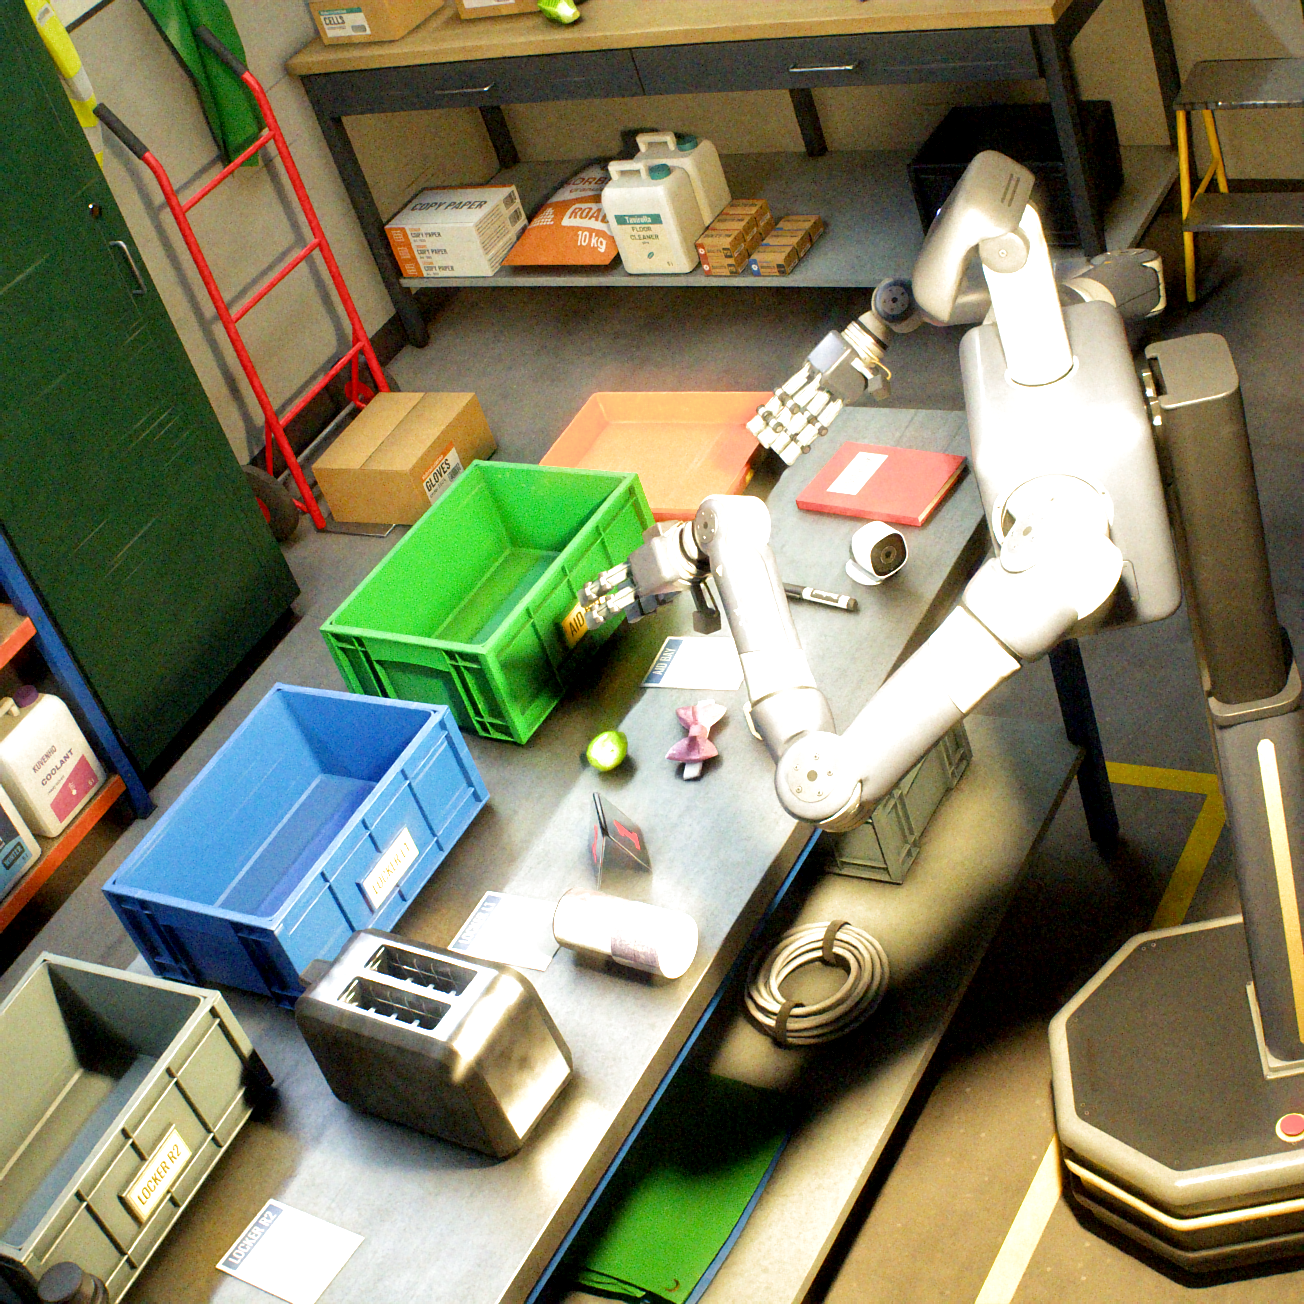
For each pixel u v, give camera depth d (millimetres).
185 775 4624
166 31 4918
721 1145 3023
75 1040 2623
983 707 4048
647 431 3466
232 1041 2471
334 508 5240
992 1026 3429
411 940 2411
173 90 5090
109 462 4405
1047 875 3658
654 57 4838
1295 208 4708
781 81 4720
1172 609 2318
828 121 5621
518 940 2616
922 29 4456
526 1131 2335
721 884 2595
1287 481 4318
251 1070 2501
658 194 5162
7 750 4225
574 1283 2939
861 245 5152
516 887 2697
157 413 4509
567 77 4994
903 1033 3140
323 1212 2355
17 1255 2190
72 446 4314
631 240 5294
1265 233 5106
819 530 3117
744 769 2750
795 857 2647
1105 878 3611
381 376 5387
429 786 2743
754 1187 2957
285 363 5531
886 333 2883
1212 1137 2816
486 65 5083
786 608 2303
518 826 2790
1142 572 2283
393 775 2664
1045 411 2238
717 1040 3236
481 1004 2292
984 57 4434
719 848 2646
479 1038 2269
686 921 2482
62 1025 2602
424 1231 2293
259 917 2521
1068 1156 2965
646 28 4806
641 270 5346
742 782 2731
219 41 4881
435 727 2743
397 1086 2351
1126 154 5147
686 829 2692
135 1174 2336
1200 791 3704
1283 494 4288
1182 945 3100
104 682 4449
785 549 3104
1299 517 4216
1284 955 2724
